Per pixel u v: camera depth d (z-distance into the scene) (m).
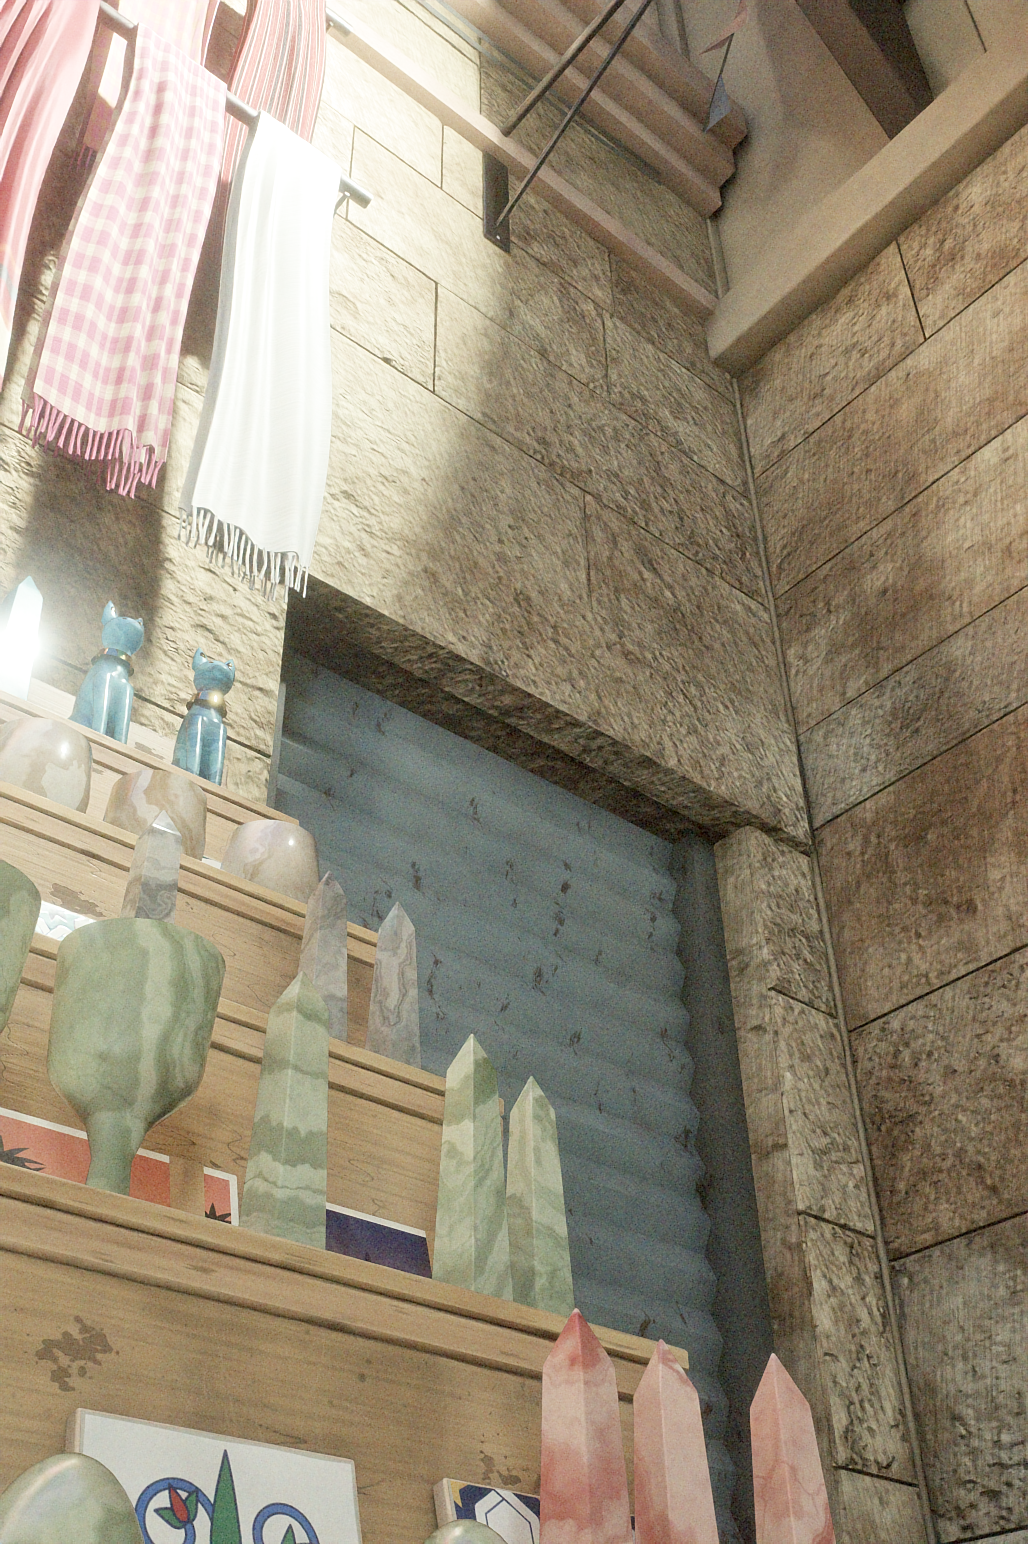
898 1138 2.122
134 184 1.785
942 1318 1.959
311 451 1.751
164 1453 0.553
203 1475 0.557
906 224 2.952
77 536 1.749
